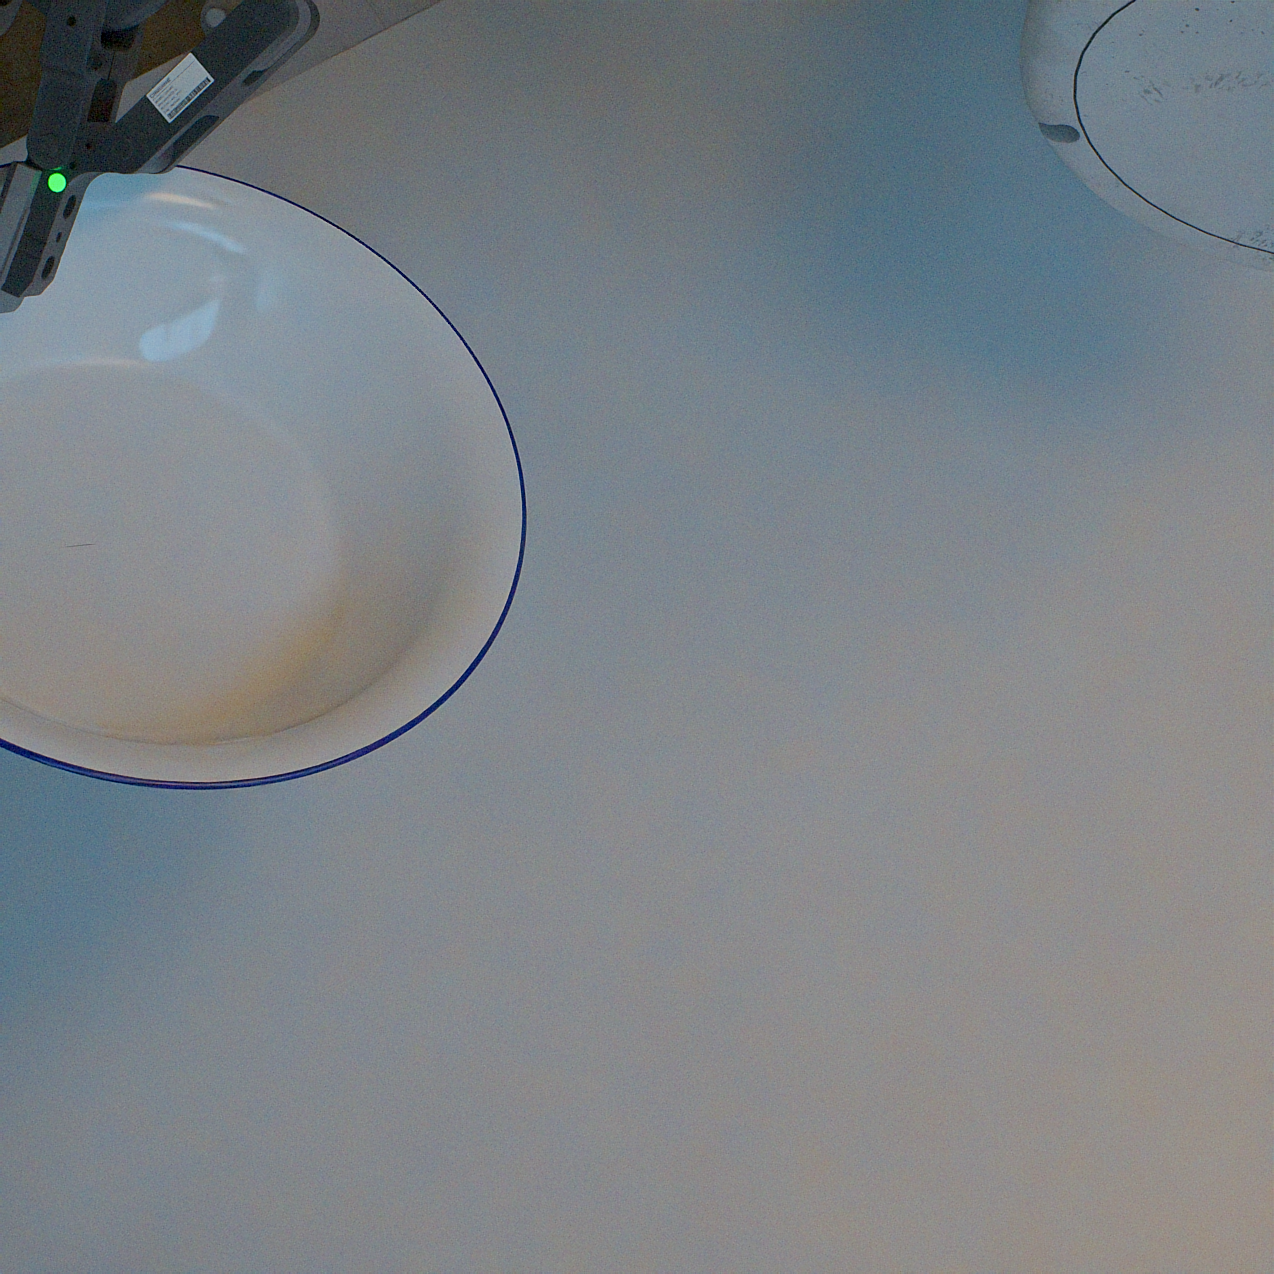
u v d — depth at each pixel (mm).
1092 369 940
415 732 881
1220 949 859
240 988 847
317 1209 821
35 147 681
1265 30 703
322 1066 838
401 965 851
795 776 879
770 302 947
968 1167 830
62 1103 831
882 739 884
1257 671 897
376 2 996
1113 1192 828
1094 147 766
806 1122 835
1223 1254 821
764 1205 824
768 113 977
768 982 852
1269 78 719
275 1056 839
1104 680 894
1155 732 887
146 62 1900
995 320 946
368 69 981
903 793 877
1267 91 724
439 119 973
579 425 926
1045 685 893
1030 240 959
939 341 942
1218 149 752
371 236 953
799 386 934
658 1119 834
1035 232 960
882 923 860
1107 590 907
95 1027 841
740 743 883
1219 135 746
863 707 889
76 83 676
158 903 857
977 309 948
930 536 913
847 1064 842
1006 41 992
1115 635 901
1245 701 892
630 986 850
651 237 956
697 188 964
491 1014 846
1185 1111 838
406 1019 844
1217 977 855
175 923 854
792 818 873
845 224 960
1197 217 782
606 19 992
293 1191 822
